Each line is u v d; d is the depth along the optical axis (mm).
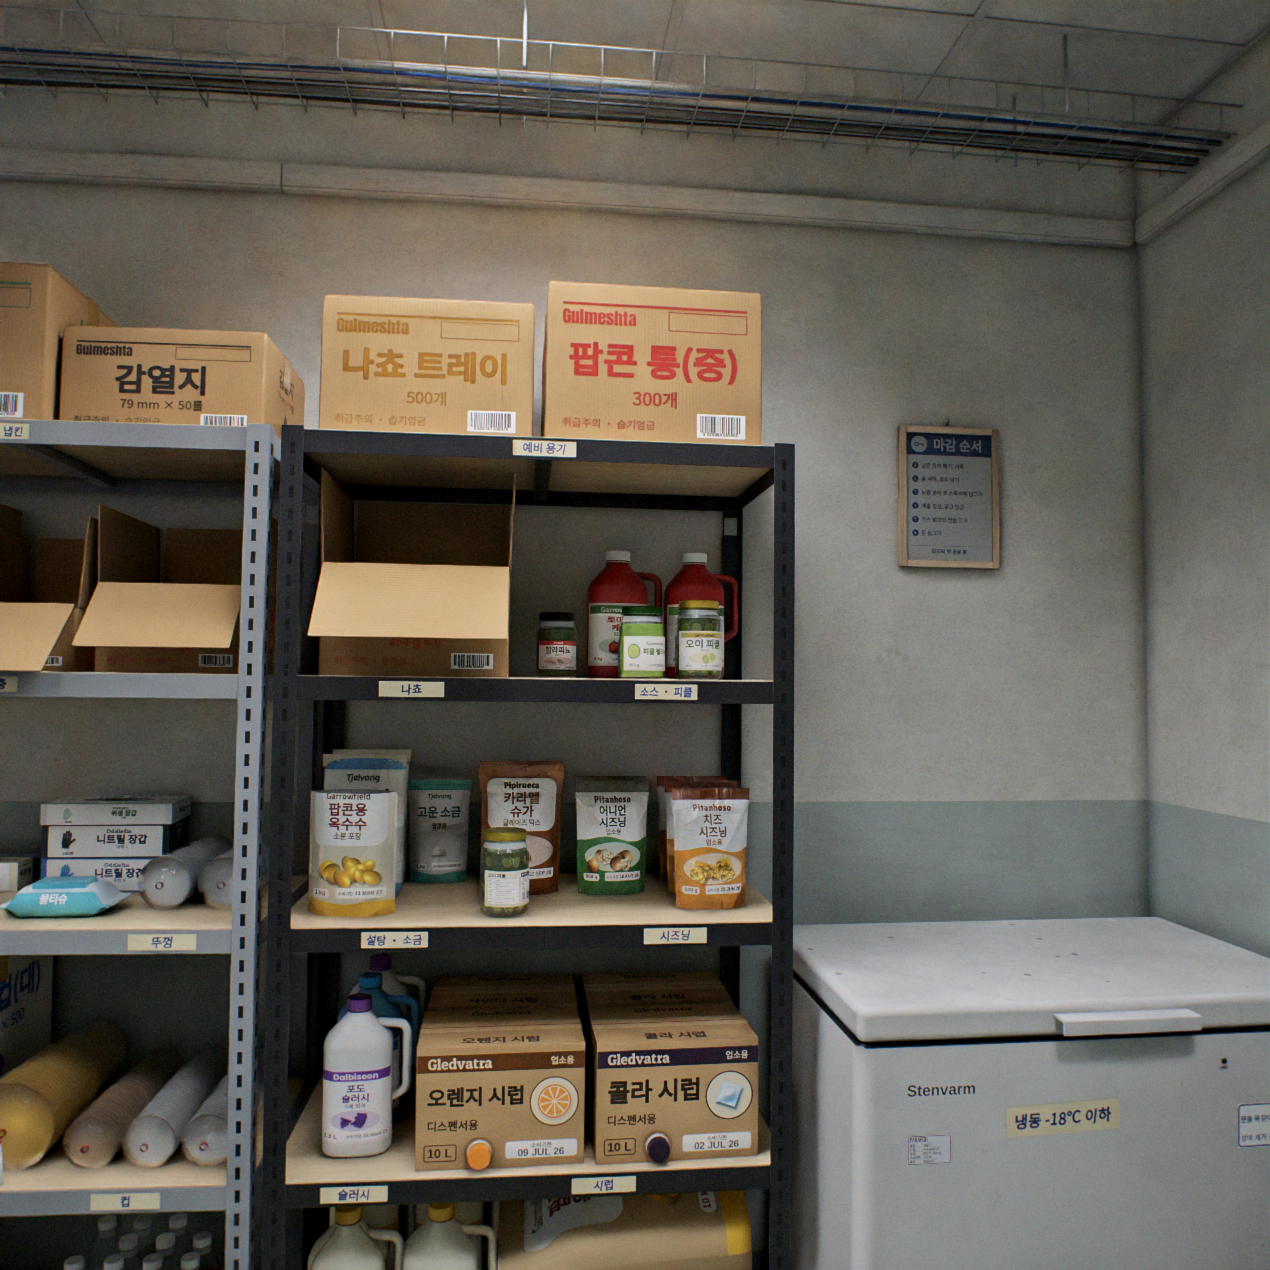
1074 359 2291
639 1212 1730
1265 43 1907
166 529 2047
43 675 1573
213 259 2085
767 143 2234
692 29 1940
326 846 1679
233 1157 1566
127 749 2017
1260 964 1765
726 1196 1760
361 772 1849
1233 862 1976
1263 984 1645
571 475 1958
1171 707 2180
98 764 2009
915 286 2256
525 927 1637
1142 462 2297
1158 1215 1559
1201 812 2075
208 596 1668
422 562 2055
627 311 1751
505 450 1673
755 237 2219
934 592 2224
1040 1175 1540
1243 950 1860
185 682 1597
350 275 2115
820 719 2181
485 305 1734
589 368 1738
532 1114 1651
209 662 1682
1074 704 2248
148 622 1617
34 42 1752
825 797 2173
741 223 2217
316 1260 1668
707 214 2186
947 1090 1530
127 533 1798
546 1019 1781
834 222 2216
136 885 1841
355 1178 1596
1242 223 1973
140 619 1620
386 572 1676
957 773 2209
